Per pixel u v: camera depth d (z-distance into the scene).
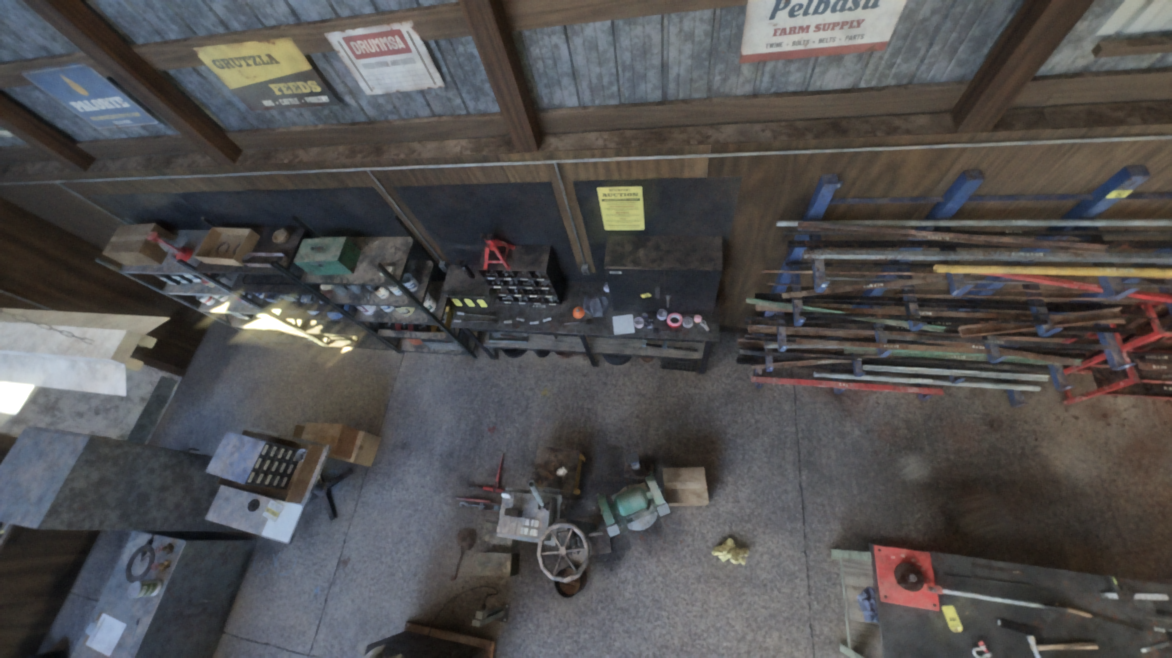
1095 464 3.422
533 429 4.385
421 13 2.101
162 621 3.593
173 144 3.223
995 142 2.114
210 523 3.925
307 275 3.646
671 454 4.040
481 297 3.740
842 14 1.857
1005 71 1.841
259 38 2.342
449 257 3.842
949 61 2.006
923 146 2.181
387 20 2.156
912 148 2.196
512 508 3.355
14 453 3.145
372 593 4.008
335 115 2.828
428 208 3.238
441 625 3.792
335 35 2.263
